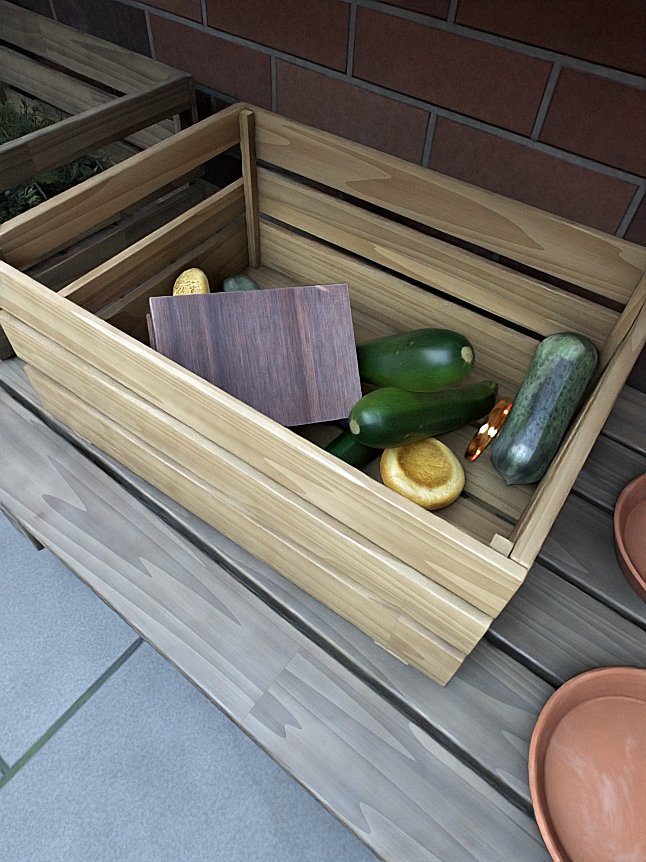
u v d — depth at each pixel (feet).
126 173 1.651
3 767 2.023
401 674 1.444
